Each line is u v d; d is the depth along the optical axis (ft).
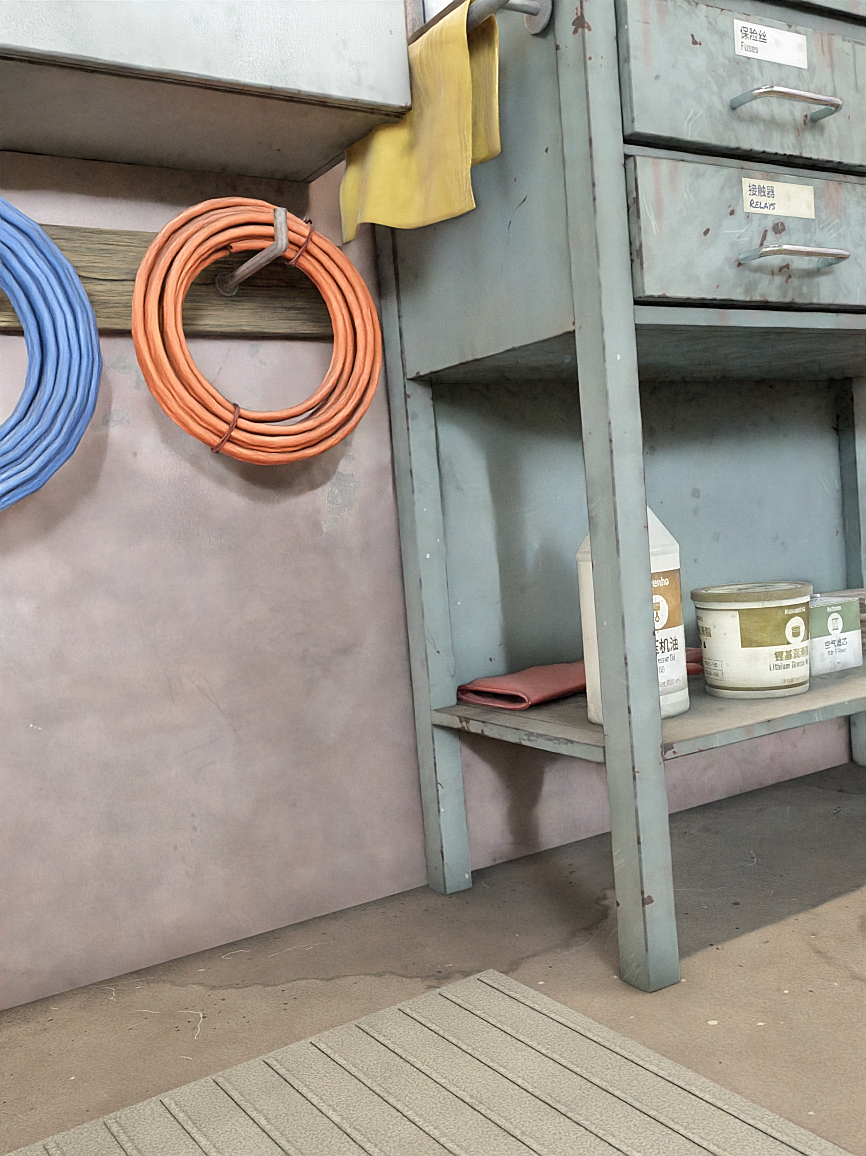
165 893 3.413
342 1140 2.324
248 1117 2.445
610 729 2.950
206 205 3.133
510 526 4.020
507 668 4.020
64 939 3.253
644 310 2.903
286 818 3.628
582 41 2.776
